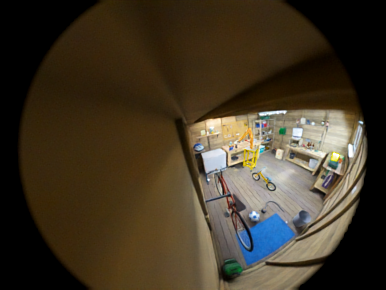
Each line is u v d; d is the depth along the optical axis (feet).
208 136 9.479
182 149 1.351
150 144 0.335
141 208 0.169
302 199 2.190
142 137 0.280
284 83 0.257
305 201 1.926
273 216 2.654
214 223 3.880
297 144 5.072
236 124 9.067
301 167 4.266
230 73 0.354
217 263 1.575
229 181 7.261
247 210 3.930
